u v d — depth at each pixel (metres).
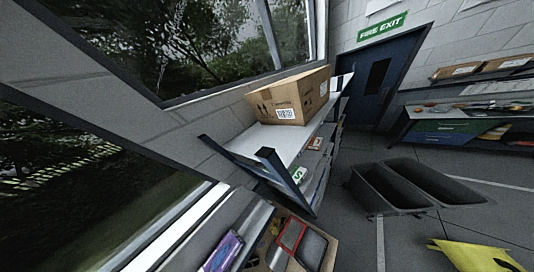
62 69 0.224
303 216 1.426
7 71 0.190
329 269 0.592
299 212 1.480
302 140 0.349
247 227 0.651
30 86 0.206
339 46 1.487
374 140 2.173
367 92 2.827
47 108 0.262
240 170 0.690
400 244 1.008
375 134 2.277
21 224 2.042
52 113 0.267
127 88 0.291
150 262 0.415
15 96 0.235
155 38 2.859
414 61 1.285
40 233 2.197
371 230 1.138
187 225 0.500
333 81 1.034
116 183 2.774
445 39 1.086
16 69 0.194
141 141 0.331
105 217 2.743
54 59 0.216
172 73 4.005
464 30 1.007
